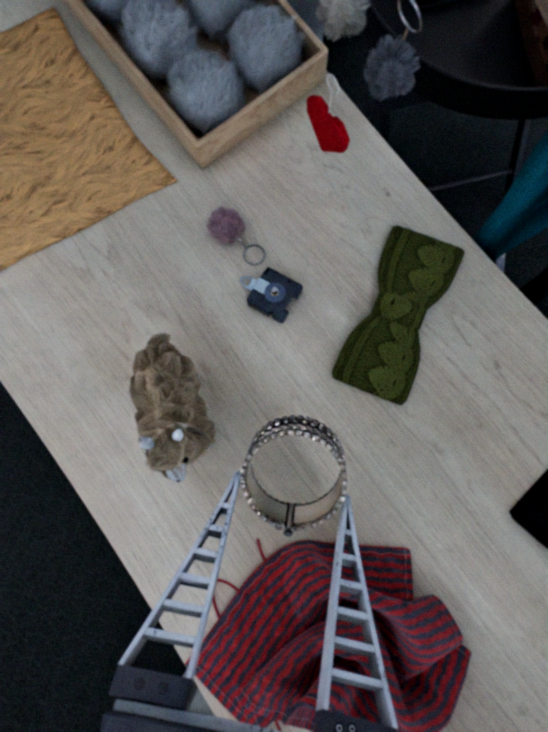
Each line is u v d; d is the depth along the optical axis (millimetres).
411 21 1139
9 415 1621
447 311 751
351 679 306
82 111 810
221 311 750
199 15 799
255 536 685
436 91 1081
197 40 834
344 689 605
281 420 377
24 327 743
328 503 371
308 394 724
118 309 750
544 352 738
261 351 737
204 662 651
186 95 757
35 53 829
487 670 655
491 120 1838
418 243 758
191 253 768
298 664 613
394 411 720
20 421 1617
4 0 849
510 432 715
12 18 844
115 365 732
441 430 715
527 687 653
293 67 788
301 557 658
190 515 690
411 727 589
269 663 632
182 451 536
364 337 728
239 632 655
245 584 666
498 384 728
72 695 1466
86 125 803
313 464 704
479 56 1122
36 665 1481
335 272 763
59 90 818
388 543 684
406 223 779
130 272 761
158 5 781
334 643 317
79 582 1522
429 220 780
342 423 716
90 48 836
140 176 790
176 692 294
